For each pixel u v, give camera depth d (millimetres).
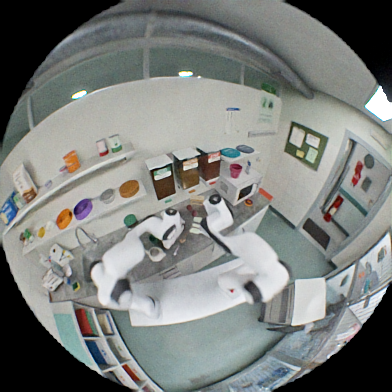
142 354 560
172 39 409
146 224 631
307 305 552
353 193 1487
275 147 1989
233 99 1077
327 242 1779
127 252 388
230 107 1123
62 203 645
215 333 960
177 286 862
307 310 513
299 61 414
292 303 652
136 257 412
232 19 181
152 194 1221
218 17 178
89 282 707
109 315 869
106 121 626
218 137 1278
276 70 538
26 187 246
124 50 361
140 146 897
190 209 1365
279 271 353
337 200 1933
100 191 868
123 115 679
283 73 546
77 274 670
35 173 353
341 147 943
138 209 1214
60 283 476
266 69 917
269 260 347
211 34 246
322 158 1294
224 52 667
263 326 949
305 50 231
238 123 1303
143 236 1136
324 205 2550
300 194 1853
